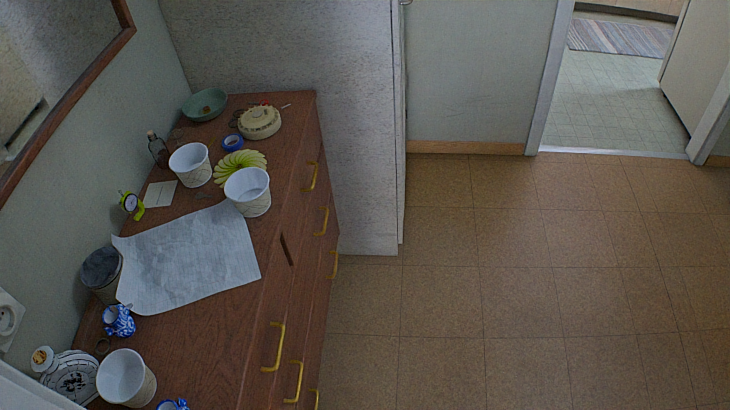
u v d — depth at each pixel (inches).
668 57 85.21
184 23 39.04
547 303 60.59
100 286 26.77
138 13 34.33
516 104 71.59
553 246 66.73
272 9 37.75
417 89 71.39
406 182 77.55
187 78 44.40
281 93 43.66
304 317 41.43
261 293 29.04
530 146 78.02
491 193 74.62
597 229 68.07
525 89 68.96
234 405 24.17
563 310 59.61
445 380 54.92
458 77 68.71
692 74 76.11
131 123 35.31
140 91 36.25
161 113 40.20
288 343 35.79
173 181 36.65
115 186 33.54
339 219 61.90
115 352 24.14
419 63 67.37
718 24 64.54
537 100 69.93
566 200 72.47
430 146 80.54
